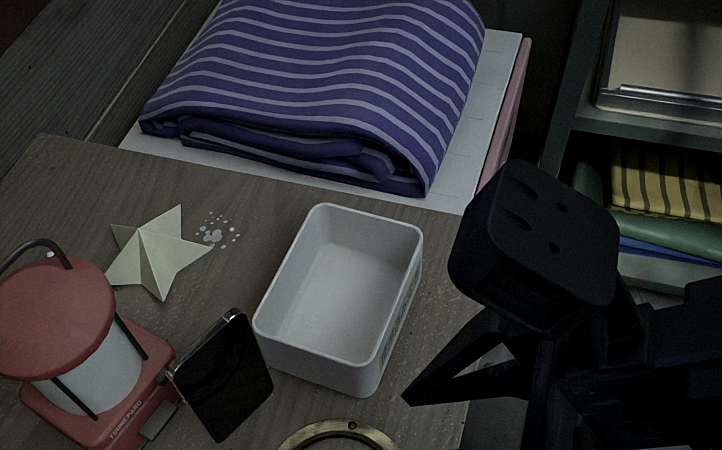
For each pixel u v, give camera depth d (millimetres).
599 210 222
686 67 1145
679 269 1411
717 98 1069
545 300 205
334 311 622
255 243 681
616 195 1377
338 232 641
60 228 720
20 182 765
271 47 902
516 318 212
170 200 726
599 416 247
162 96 900
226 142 870
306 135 815
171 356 546
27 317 440
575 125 1131
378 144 819
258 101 838
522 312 212
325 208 615
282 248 674
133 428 540
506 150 1049
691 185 1394
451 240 658
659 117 1089
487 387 332
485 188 222
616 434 251
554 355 254
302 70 868
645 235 1375
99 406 511
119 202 732
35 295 449
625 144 1449
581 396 242
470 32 894
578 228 213
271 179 728
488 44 983
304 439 556
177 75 926
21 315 441
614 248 214
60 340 436
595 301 197
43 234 717
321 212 619
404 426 557
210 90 856
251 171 888
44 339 433
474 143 876
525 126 1769
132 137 949
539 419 260
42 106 818
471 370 579
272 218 697
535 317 212
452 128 840
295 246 591
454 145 878
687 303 229
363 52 842
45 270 462
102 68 912
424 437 550
